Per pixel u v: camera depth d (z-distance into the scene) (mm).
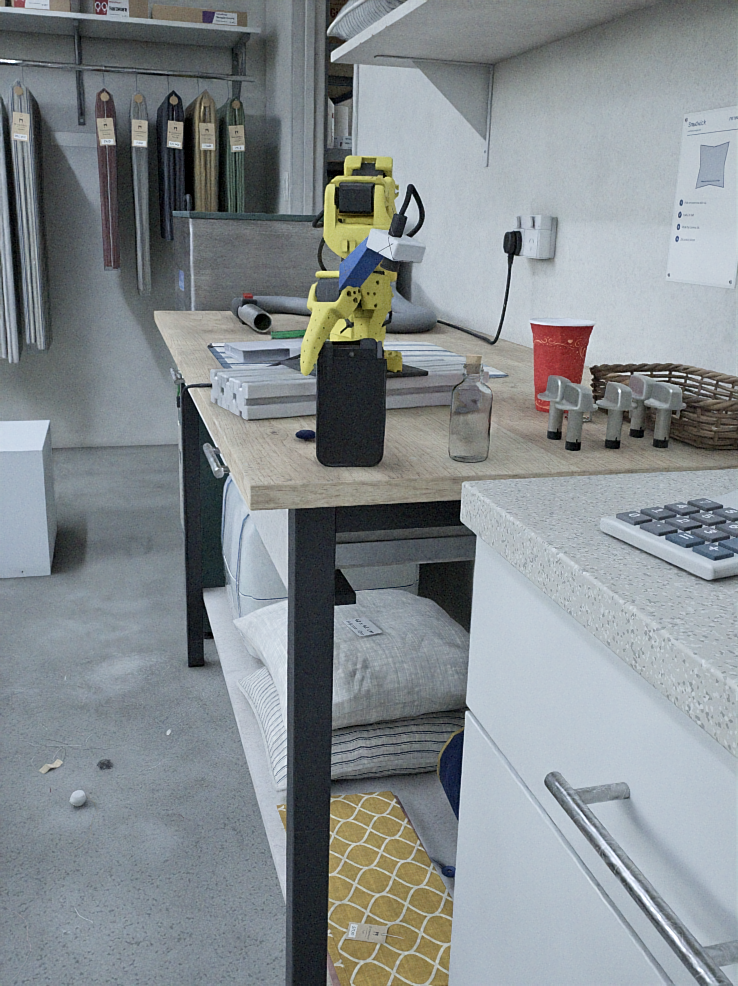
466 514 763
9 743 2031
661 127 1327
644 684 536
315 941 1026
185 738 2071
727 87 1185
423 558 1006
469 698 807
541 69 1674
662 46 1316
